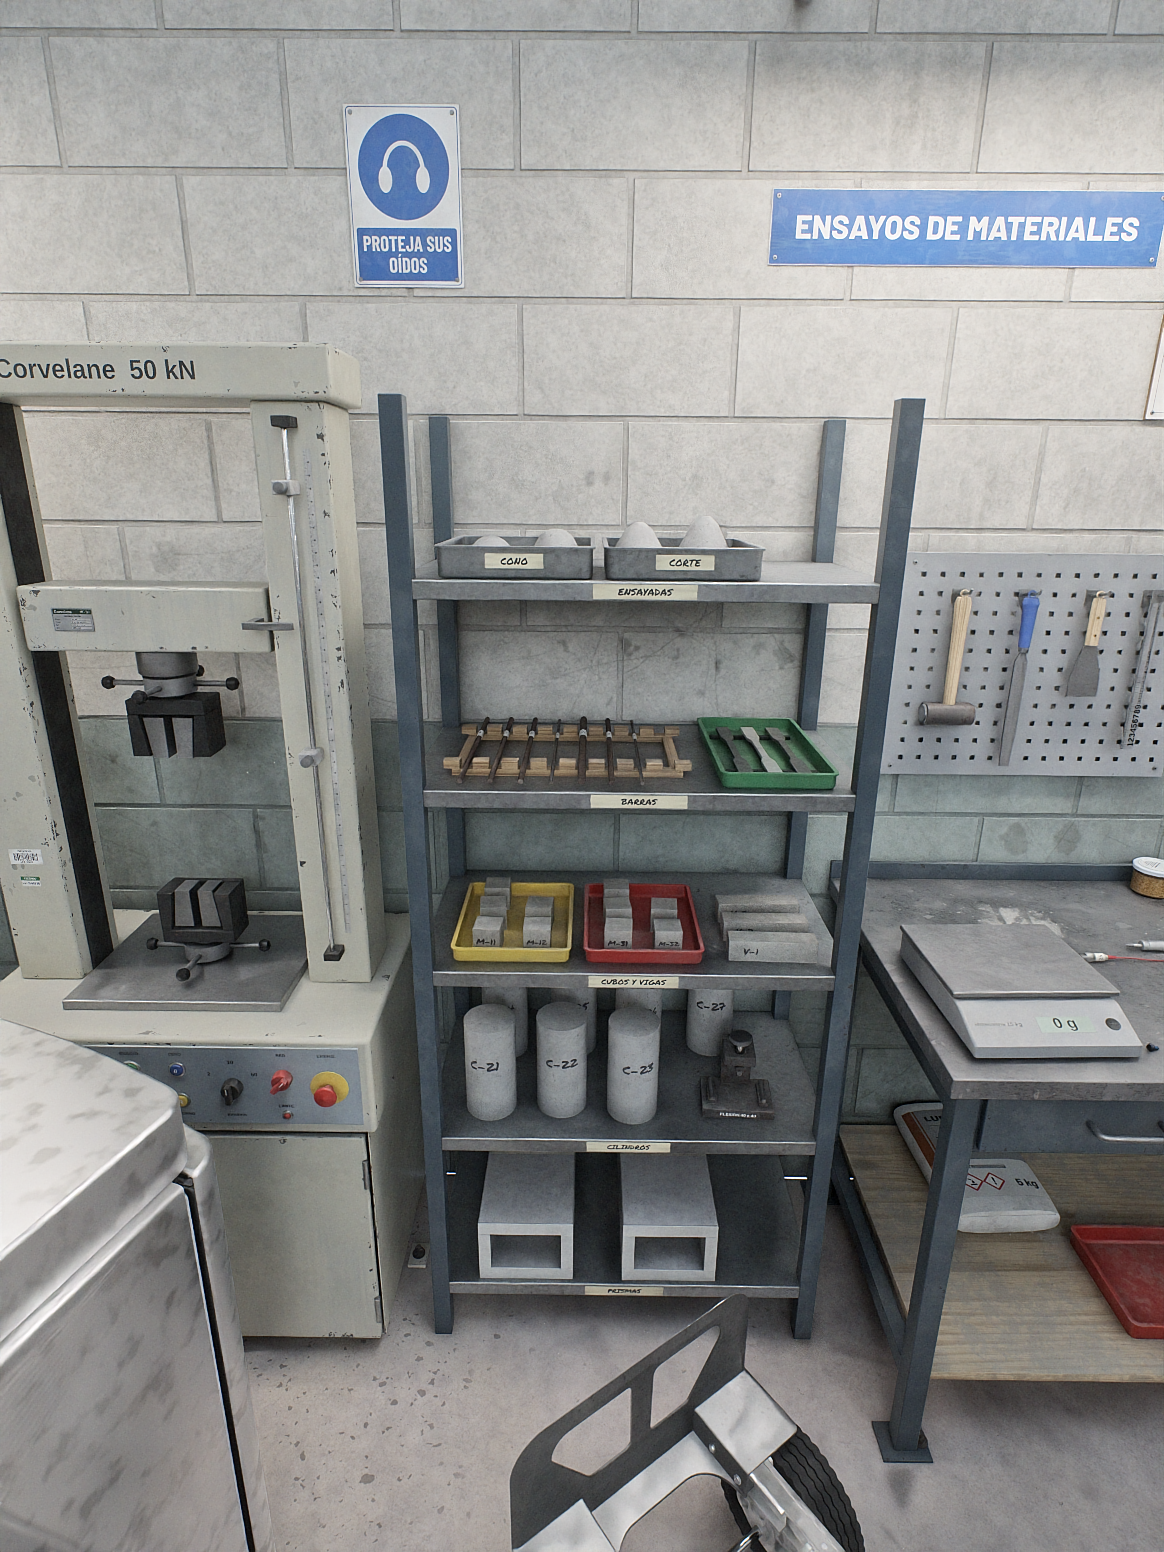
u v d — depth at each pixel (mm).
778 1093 1756
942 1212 1393
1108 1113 1317
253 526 1705
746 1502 1368
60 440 1655
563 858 1921
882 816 1885
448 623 1719
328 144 1499
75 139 1500
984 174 1506
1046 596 1713
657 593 1304
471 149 1499
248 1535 1257
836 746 1834
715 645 1768
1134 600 1714
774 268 1552
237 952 1727
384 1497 1494
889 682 1343
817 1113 1616
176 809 1893
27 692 1489
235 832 1908
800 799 1407
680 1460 1337
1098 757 1836
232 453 1659
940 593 1731
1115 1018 1337
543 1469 1172
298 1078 1509
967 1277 1693
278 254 1552
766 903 1689
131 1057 1498
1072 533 1695
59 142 1504
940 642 1744
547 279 1561
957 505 1678
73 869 1628
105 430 1648
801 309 1573
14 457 1440
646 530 1481
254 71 1466
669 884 1790
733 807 1412
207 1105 1529
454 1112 1695
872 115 1478
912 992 1484
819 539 1662
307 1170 1580
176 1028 1517
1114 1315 1618
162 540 1712
